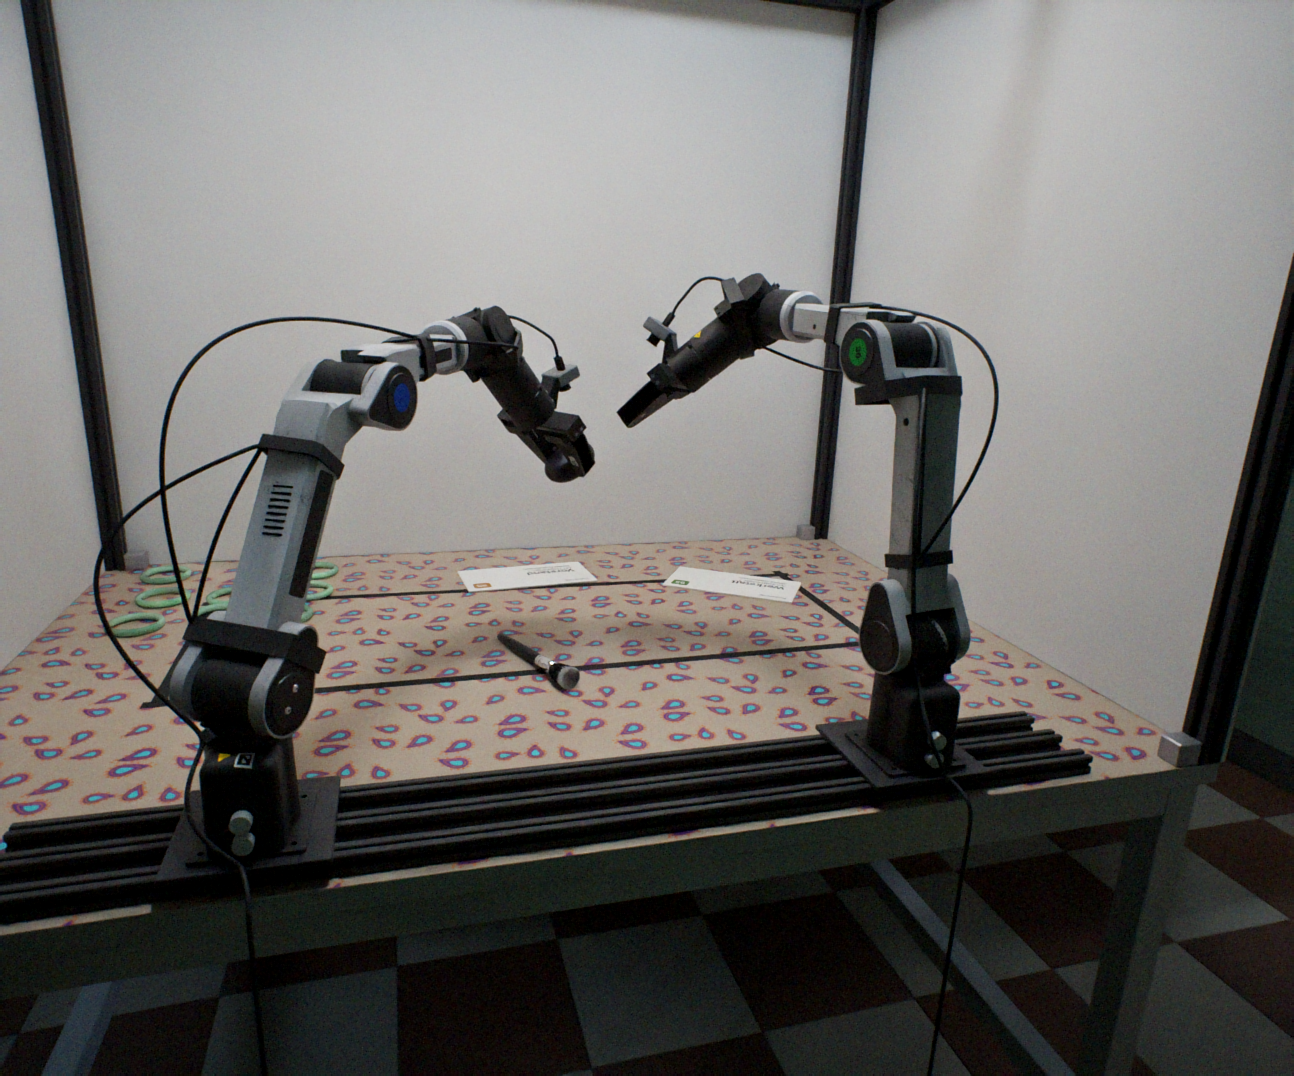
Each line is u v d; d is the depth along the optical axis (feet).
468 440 5.109
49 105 4.074
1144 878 3.197
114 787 2.673
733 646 3.956
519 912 2.474
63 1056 3.683
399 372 2.547
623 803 2.647
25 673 3.430
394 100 4.517
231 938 2.256
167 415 2.213
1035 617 3.932
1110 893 6.067
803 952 5.411
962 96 4.270
